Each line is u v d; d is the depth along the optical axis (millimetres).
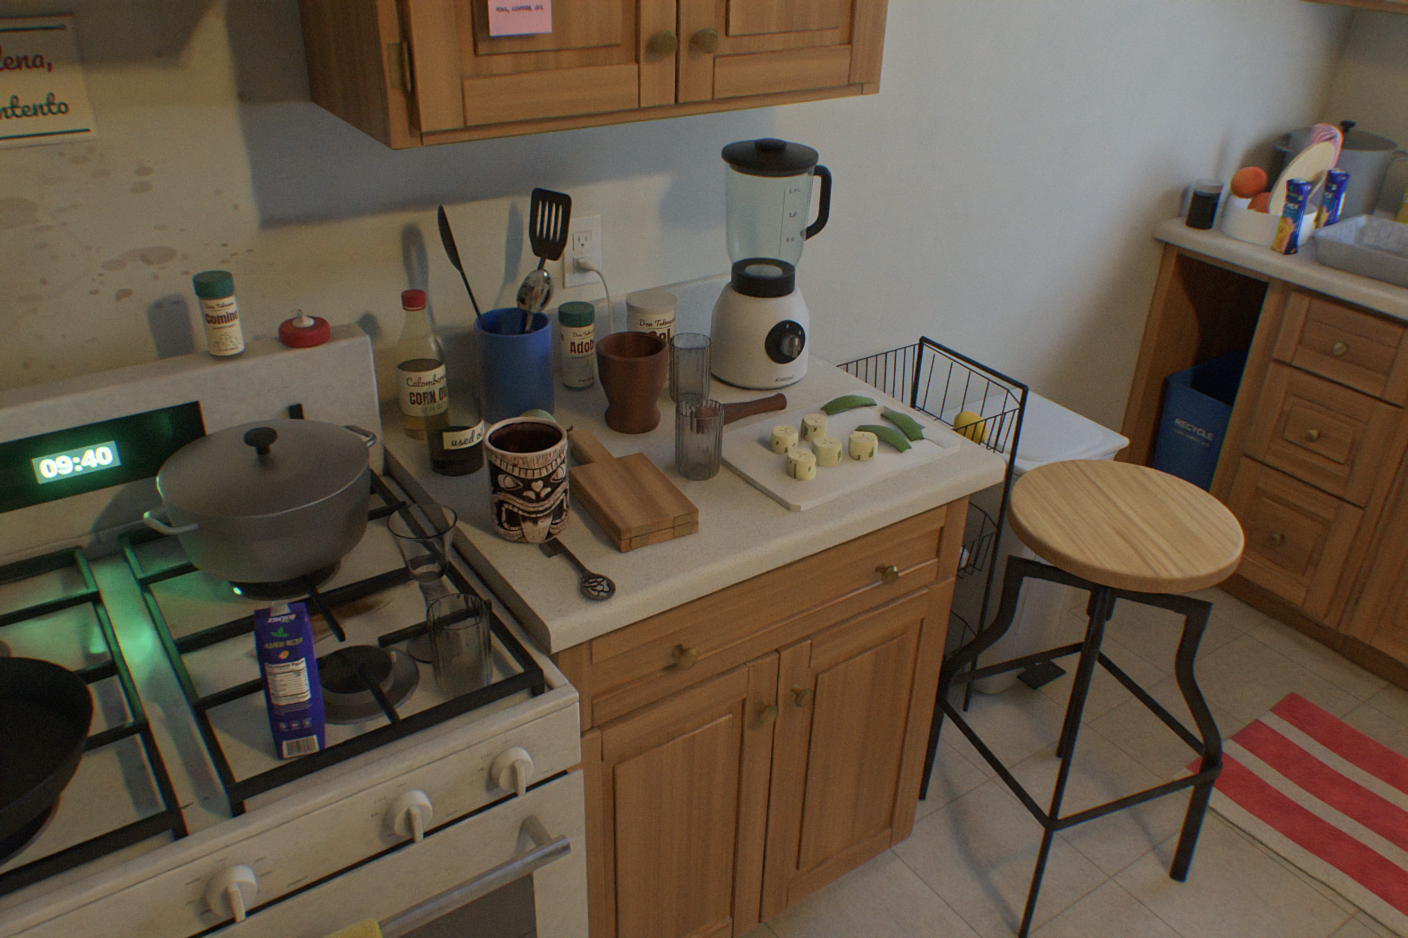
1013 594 1986
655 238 1895
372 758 1147
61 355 1442
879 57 1632
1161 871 2149
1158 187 2663
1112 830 2235
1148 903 2083
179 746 1152
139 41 1345
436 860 1201
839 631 1645
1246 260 2553
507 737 1195
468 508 1479
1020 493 1887
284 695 1104
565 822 1296
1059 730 2482
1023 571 1955
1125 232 2664
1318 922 2058
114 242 1421
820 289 2167
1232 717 2538
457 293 1727
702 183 1903
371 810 1129
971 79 2162
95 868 1016
